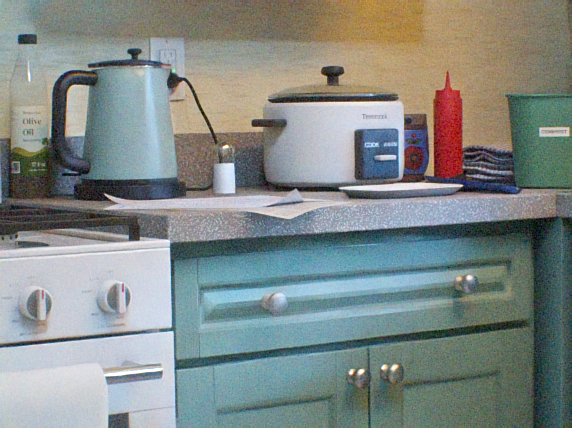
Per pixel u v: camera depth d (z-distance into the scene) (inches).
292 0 112.30
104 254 75.88
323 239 86.72
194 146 107.27
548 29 126.66
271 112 101.37
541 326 95.63
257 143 110.16
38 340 74.13
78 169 94.23
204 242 82.39
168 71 97.08
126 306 75.76
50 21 101.59
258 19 110.73
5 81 99.99
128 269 76.66
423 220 87.98
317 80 113.83
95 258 75.61
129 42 104.98
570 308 94.49
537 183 99.54
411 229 90.21
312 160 99.36
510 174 107.29
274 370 84.36
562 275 93.97
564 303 94.18
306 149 99.45
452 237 91.99
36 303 73.03
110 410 76.14
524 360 94.73
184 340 81.09
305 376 85.54
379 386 88.46
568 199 92.96
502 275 93.67
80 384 71.99
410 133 111.09
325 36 114.07
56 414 71.17
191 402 81.48
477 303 92.36
